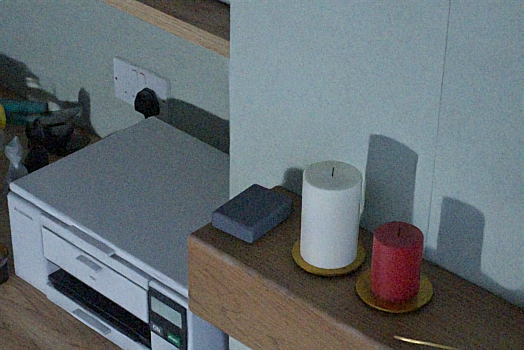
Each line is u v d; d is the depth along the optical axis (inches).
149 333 80.18
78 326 83.42
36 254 84.79
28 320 83.87
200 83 92.39
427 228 61.77
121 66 97.53
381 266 58.23
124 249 78.02
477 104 56.76
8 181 95.22
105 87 100.60
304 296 59.73
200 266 63.92
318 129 64.39
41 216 82.53
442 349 55.90
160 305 76.54
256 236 63.12
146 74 95.77
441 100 58.12
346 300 59.52
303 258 61.58
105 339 82.36
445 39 56.65
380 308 58.49
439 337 57.37
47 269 84.91
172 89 94.88
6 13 106.32
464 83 56.82
